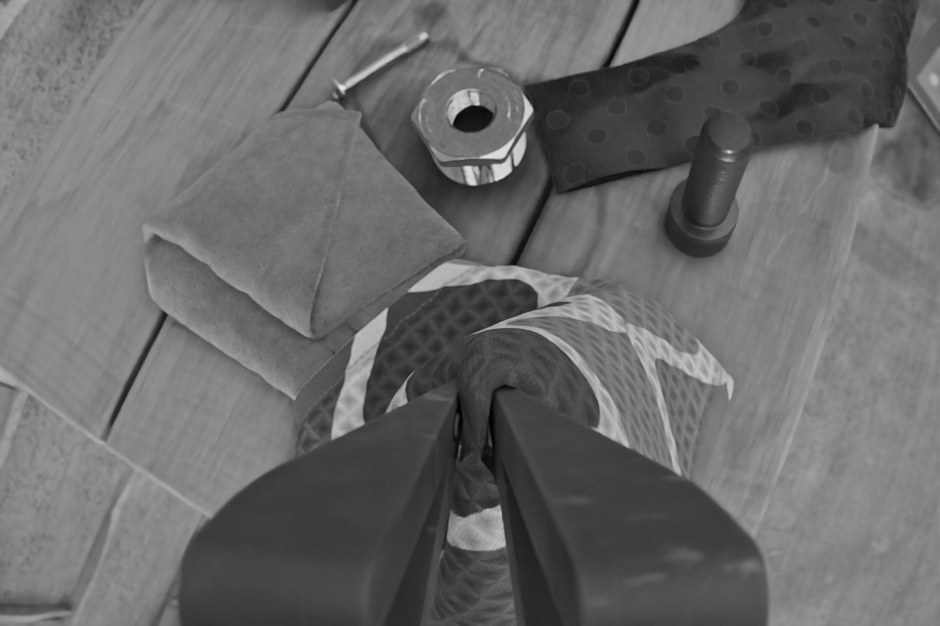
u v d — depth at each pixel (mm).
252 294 306
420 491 98
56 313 335
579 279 293
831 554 1009
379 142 339
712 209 270
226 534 74
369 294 304
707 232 286
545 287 295
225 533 74
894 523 1006
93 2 442
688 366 259
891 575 982
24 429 534
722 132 237
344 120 327
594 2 350
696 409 254
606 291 255
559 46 343
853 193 303
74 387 321
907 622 953
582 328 202
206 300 312
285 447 301
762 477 273
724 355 290
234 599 69
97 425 314
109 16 463
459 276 301
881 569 988
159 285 315
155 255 322
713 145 237
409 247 308
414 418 118
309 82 355
